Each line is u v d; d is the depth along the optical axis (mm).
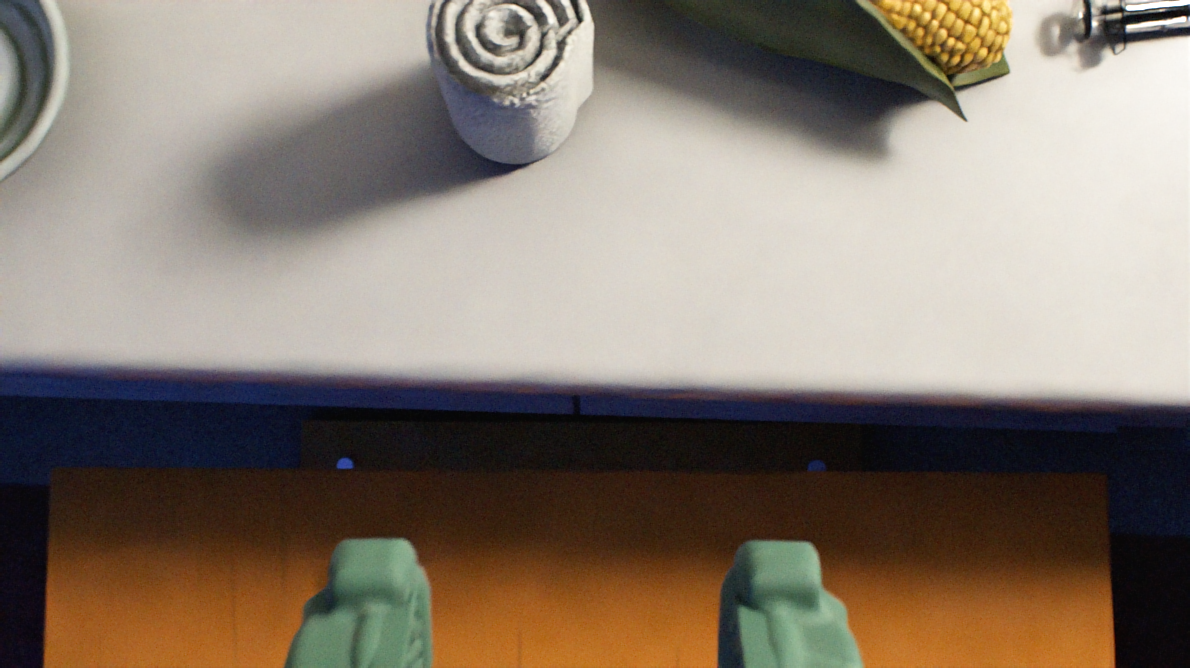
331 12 476
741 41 454
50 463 1455
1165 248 469
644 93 473
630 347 465
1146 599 1445
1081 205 470
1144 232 469
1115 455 1460
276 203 469
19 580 1443
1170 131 473
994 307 466
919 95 474
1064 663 618
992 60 440
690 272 467
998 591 621
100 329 465
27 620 1439
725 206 469
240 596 620
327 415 1461
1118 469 1458
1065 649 619
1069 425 1224
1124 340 465
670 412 1229
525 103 393
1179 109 473
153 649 617
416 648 241
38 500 1451
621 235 468
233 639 618
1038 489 626
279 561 621
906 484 626
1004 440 1461
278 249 468
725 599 249
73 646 617
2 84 464
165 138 471
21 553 1446
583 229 469
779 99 473
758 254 468
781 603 241
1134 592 1446
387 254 467
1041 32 476
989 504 625
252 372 467
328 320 465
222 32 475
